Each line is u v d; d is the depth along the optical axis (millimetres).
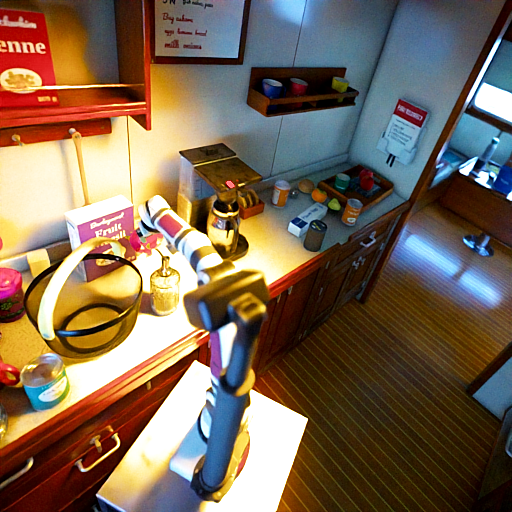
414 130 1818
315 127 1781
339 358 2100
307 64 1480
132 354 918
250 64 1255
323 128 1841
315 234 1386
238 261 1285
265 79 1312
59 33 799
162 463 868
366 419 1850
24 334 886
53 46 804
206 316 410
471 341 2496
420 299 2706
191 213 1224
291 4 1246
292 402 1818
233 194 1129
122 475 830
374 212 1820
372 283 2381
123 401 956
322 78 1584
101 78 916
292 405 1806
